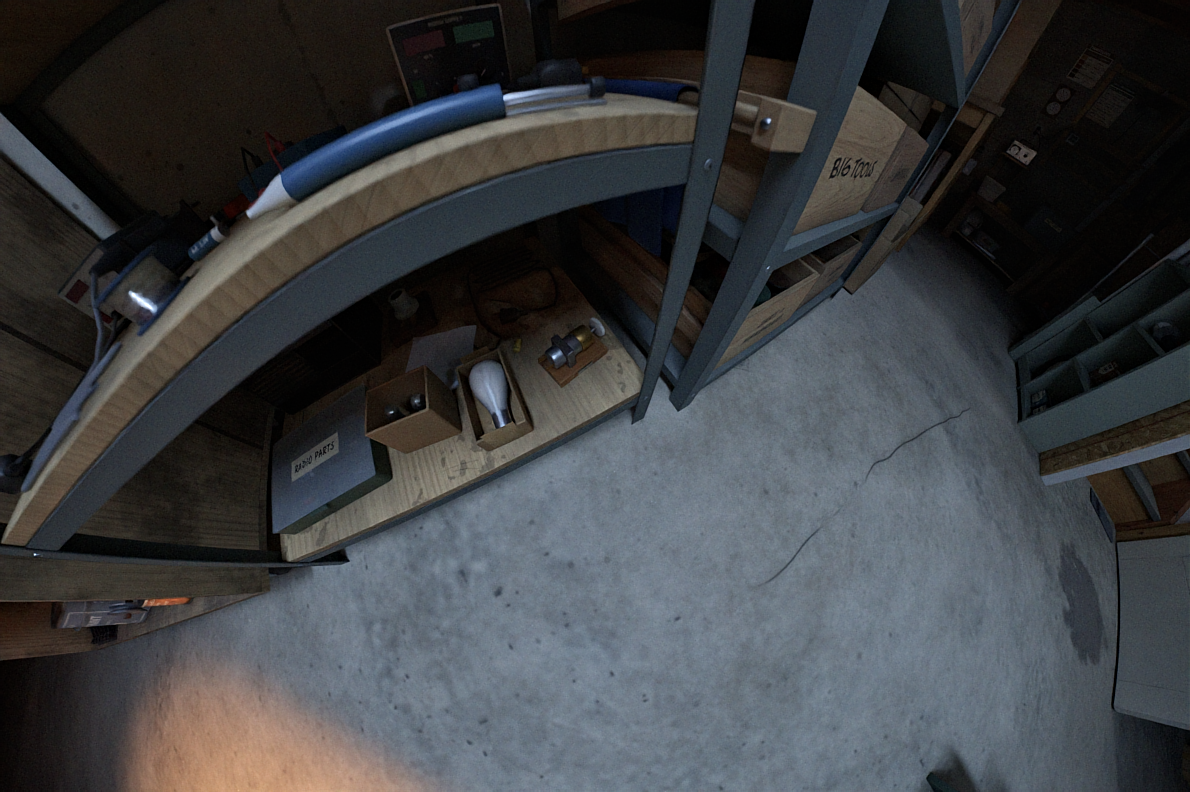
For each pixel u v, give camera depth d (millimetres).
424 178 80
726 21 65
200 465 190
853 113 128
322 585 321
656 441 511
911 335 639
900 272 853
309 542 260
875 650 226
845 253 497
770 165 161
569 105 110
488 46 173
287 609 270
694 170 136
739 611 329
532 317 493
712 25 66
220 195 181
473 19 143
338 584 330
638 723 231
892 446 450
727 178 245
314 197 77
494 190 98
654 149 117
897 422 481
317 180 76
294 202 77
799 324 663
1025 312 775
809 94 102
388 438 301
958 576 242
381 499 314
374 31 175
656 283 469
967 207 990
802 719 189
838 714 175
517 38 286
